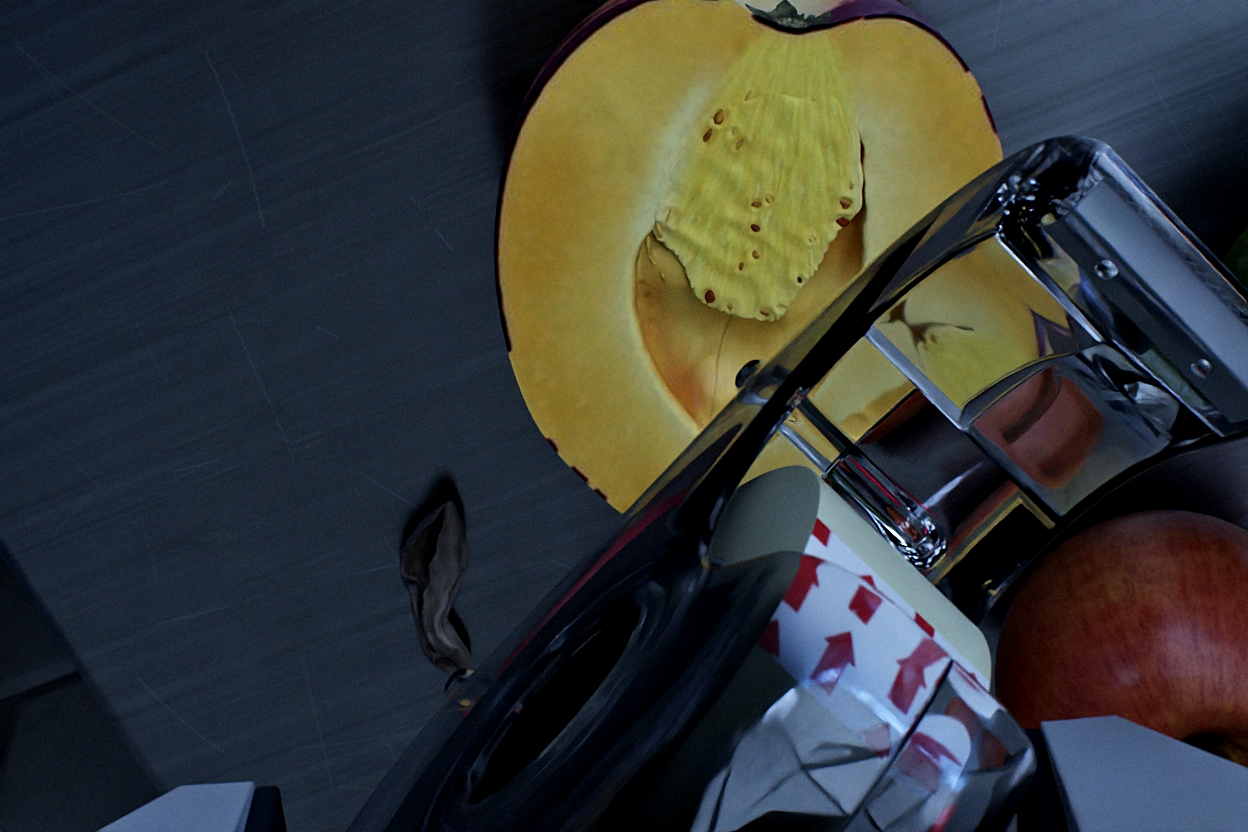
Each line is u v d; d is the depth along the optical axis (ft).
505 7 1.312
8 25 1.296
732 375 1.327
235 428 1.440
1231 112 1.375
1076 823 0.555
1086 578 1.423
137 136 1.336
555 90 1.209
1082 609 1.409
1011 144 1.377
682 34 1.197
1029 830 0.594
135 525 1.472
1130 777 0.573
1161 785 0.567
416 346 1.420
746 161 1.237
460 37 1.320
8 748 2.514
